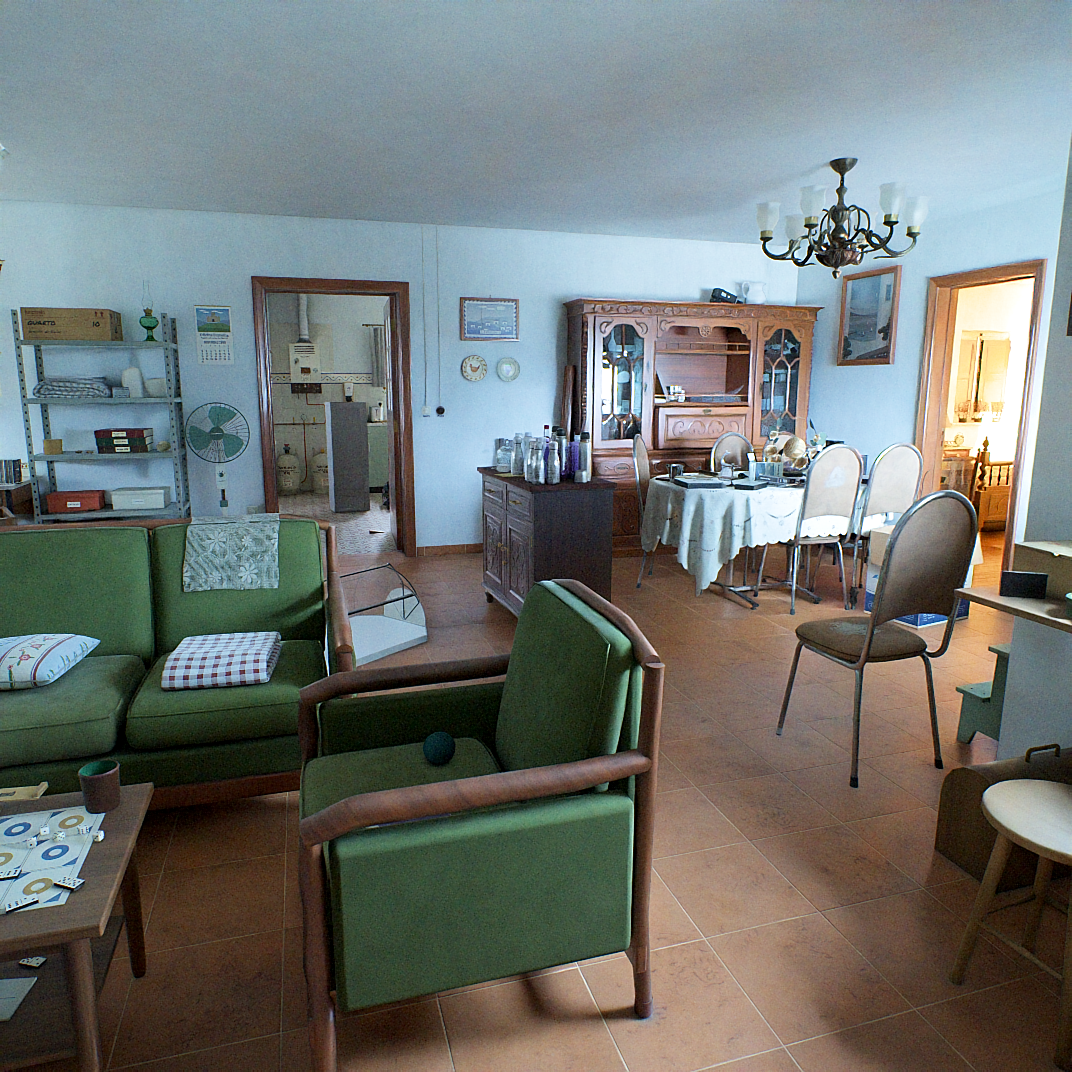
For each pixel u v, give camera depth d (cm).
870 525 466.9
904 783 264.0
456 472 610.7
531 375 614.1
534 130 360.5
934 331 524.9
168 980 175.7
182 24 253.4
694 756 283.5
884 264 566.8
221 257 535.6
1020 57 276.9
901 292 552.3
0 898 135.2
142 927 175.6
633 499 603.4
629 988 173.9
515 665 193.5
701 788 260.9
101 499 520.1
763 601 487.5
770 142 377.0
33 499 490.8
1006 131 358.0
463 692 207.7
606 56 278.7
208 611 276.8
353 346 980.4
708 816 243.9
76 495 506.6
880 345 571.9
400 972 144.3
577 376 597.4
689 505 446.4
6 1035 140.4
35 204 498.7
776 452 516.2
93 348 523.0
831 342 628.1
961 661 381.3
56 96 316.3
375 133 364.9
